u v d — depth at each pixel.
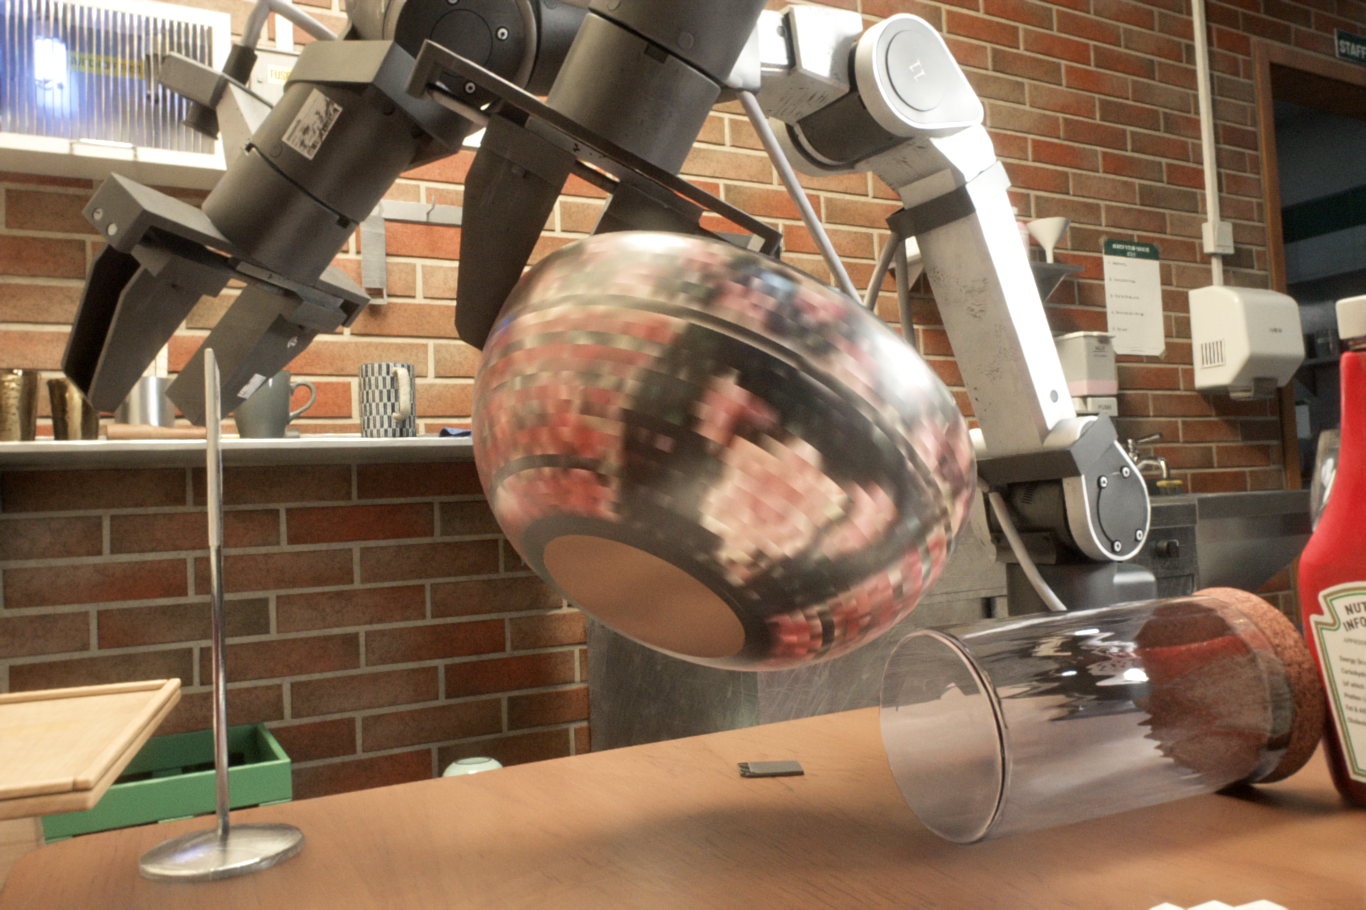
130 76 1.580
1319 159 5.582
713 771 0.524
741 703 1.366
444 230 1.801
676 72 0.360
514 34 0.432
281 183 0.431
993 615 1.540
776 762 0.527
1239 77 2.917
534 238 0.389
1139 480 0.626
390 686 1.708
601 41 0.360
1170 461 2.665
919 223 0.612
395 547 1.727
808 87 0.542
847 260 2.218
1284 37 3.028
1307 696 0.424
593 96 0.362
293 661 1.640
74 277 1.532
